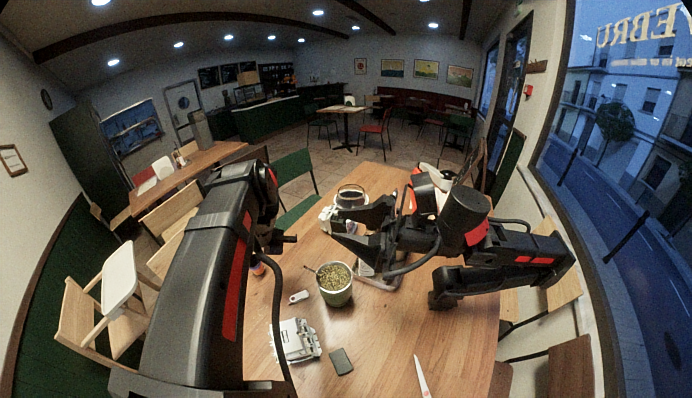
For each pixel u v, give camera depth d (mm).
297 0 1830
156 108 2786
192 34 1873
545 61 571
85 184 867
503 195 1378
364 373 304
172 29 1341
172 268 91
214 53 3403
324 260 543
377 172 952
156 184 1080
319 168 2638
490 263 234
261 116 3637
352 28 3698
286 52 5515
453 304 335
